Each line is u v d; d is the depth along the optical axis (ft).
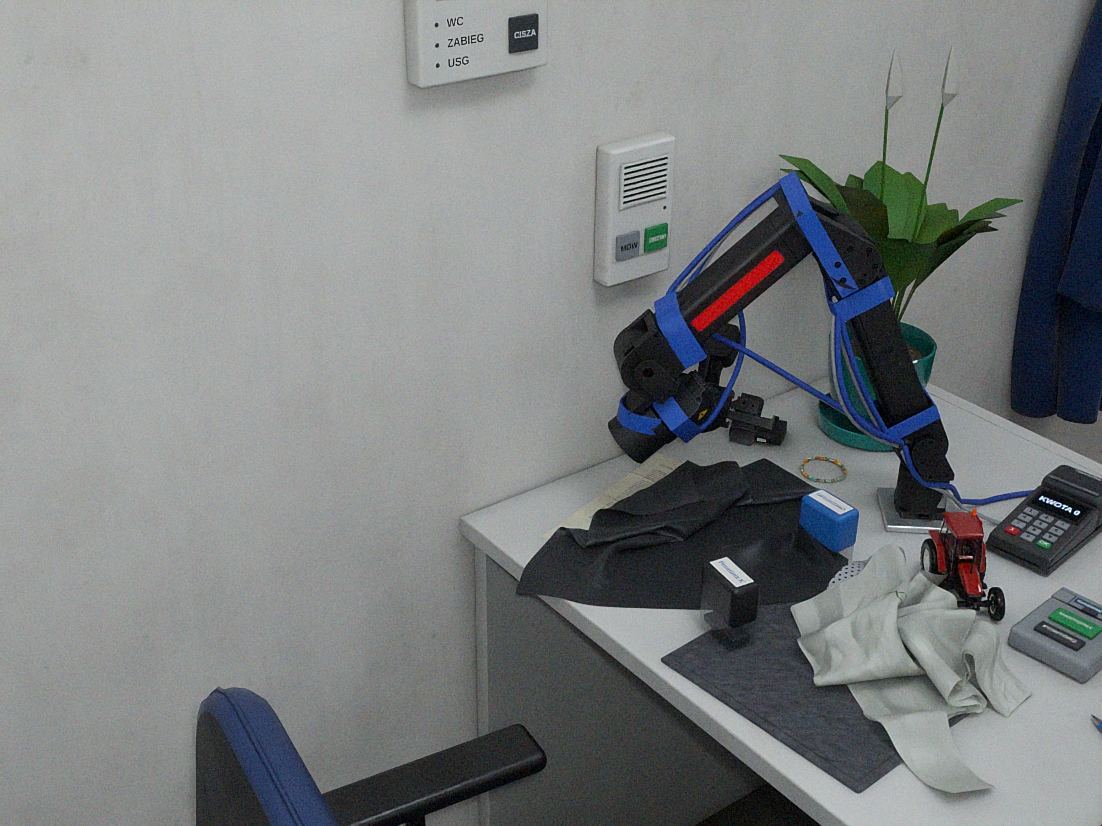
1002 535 5.395
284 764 3.359
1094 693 4.710
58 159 4.077
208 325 4.591
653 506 5.680
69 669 4.790
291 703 5.474
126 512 4.681
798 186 4.979
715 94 5.572
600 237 5.433
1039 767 4.395
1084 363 7.489
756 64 5.644
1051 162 7.101
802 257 4.982
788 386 6.607
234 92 4.326
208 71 4.248
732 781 7.510
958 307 7.213
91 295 4.303
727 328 5.490
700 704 4.634
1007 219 7.167
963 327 7.314
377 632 5.606
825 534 5.236
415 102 4.737
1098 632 4.848
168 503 4.768
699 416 5.274
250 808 3.371
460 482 5.559
